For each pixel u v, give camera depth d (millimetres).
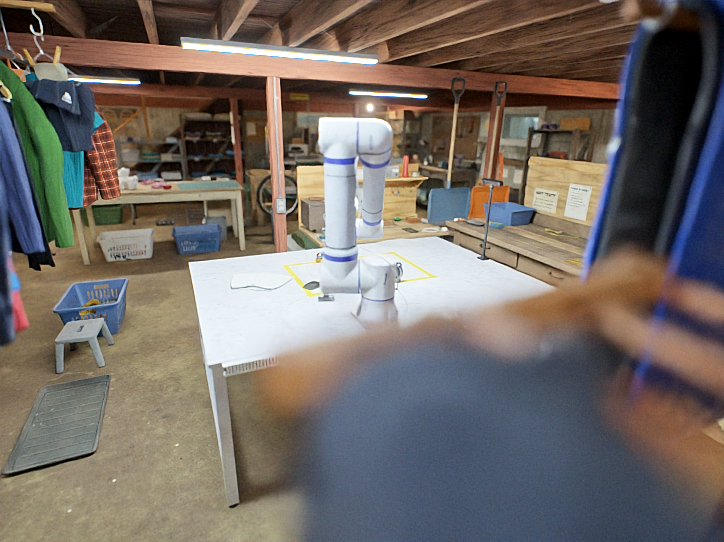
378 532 128
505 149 6680
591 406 171
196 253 5307
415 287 2342
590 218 3126
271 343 227
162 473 2000
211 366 1565
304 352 212
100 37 3187
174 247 5535
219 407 1645
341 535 152
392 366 176
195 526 1743
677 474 148
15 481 1938
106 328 3050
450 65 3728
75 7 2375
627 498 106
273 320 1915
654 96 799
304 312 2003
